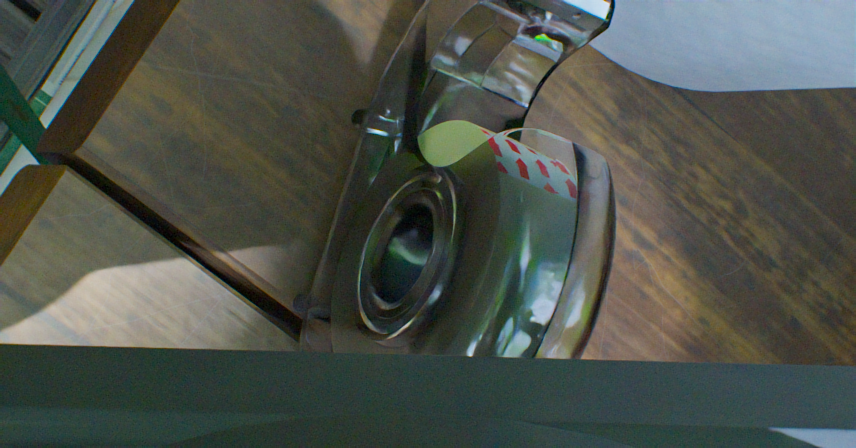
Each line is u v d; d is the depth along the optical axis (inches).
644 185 18.45
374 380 7.29
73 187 15.87
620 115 18.30
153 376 7.28
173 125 16.25
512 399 7.09
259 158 16.62
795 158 19.27
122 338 16.11
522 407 6.99
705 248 18.80
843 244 19.59
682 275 18.69
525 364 7.56
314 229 16.88
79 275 15.92
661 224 18.56
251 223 16.61
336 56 16.92
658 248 18.55
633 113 18.37
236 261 16.57
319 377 7.32
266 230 16.67
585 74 18.10
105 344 16.04
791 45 16.02
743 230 19.01
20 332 15.71
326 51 16.88
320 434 4.36
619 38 17.63
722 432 6.80
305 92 16.80
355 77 17.01
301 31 16.76
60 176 15.82
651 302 18.54
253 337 16.65
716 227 18.86
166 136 16.23
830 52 15.82
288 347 16.81
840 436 6.80
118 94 16.02
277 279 16.74
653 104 18.47
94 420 6.83
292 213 16.78
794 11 15.44
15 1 38.09
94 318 15.99
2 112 25.58
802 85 17.30
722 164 18.86
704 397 7.17
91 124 15.96
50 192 15.78
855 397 7.21
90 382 7.18
